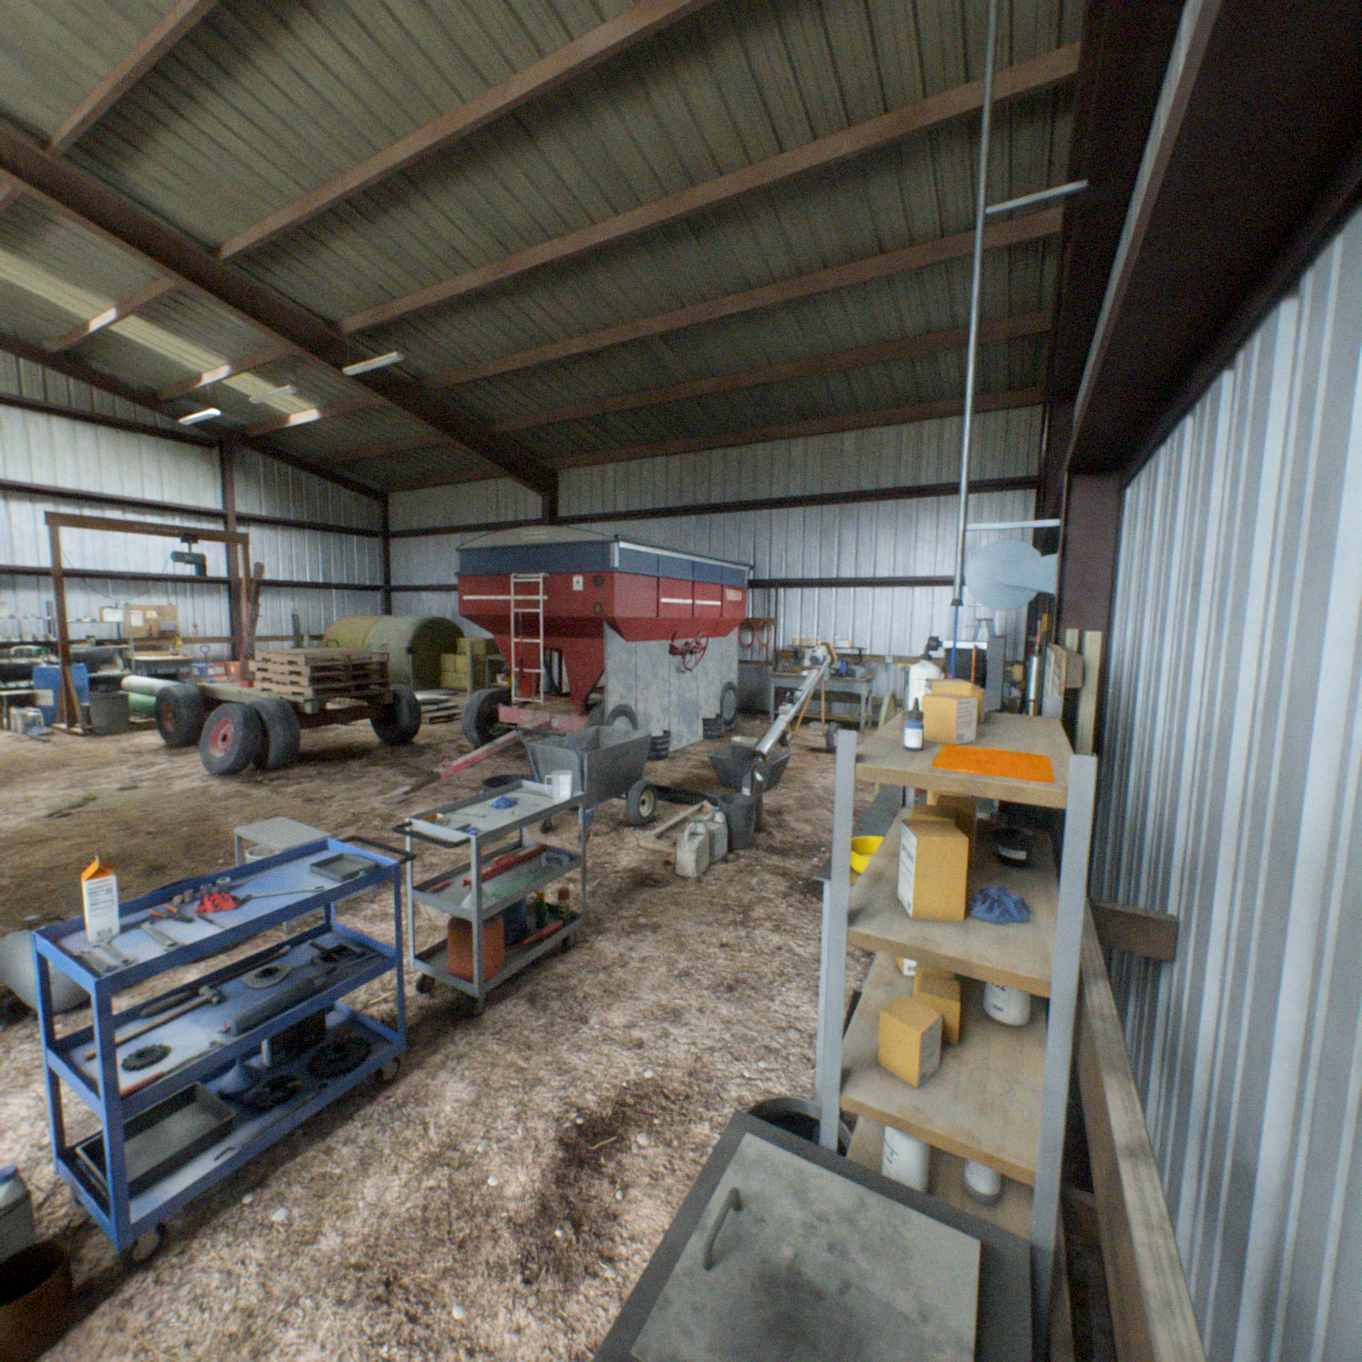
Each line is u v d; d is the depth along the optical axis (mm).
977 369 8322
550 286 7604
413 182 6305
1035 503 8617
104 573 11024
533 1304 1579
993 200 5752
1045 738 1376
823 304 7390
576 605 6784
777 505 10665
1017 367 8185
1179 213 884
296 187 6503
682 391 9481
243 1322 1533
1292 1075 783
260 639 13375
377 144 5872
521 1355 1473
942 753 1198
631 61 4900
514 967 2820
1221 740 1078
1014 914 1181
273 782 6318
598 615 6645
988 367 8263
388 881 4045
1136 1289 545
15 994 2812
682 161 5729
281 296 8406
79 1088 1631
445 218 6698
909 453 9541
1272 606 912
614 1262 1688
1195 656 1276
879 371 8612
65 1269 1506
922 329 7649
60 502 10605
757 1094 2289
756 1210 947
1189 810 1232
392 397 9645
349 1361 1457
